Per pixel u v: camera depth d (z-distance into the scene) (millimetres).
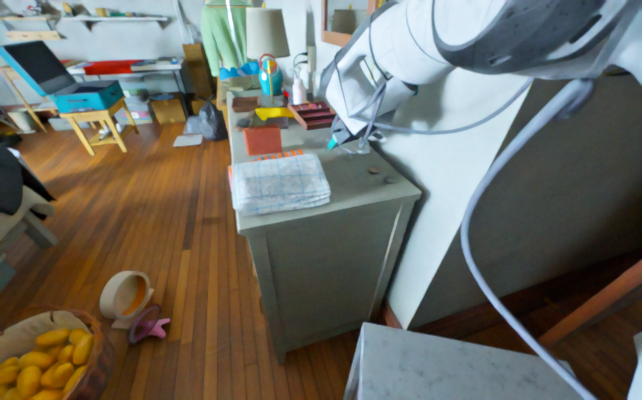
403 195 627
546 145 495
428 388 427
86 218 1834
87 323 1059
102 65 2789
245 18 2516
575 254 995
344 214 597
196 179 2273
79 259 1527
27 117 3157
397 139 751
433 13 185
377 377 440
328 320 969
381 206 621
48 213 1538
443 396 418
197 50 3293
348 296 900
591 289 1370
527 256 842
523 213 643
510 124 428
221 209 1924
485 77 455
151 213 1882
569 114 174
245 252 1576
